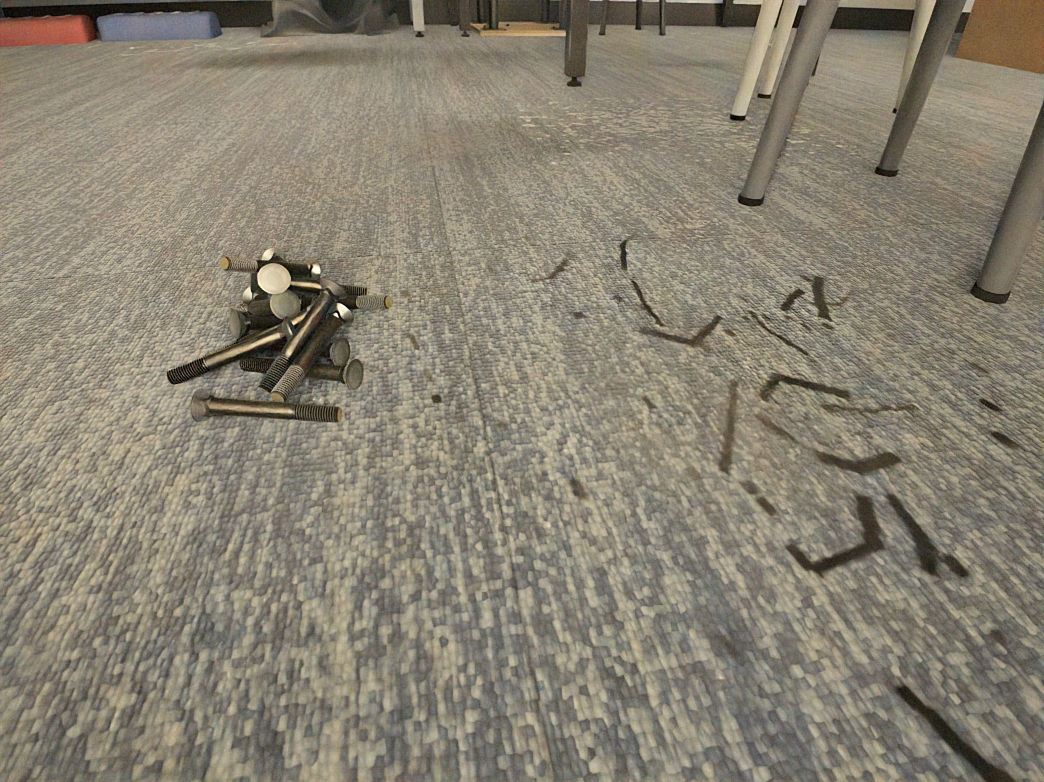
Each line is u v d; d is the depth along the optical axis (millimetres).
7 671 212
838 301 466
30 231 567
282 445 318
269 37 2140
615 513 282
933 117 1104
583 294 468
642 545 267
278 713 204
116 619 231
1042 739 198
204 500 284
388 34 2243
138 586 244
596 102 1137
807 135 944
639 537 270
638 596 245
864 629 233
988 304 468
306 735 198
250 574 250
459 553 262
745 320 438
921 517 282
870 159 831
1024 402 360
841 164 804
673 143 878
